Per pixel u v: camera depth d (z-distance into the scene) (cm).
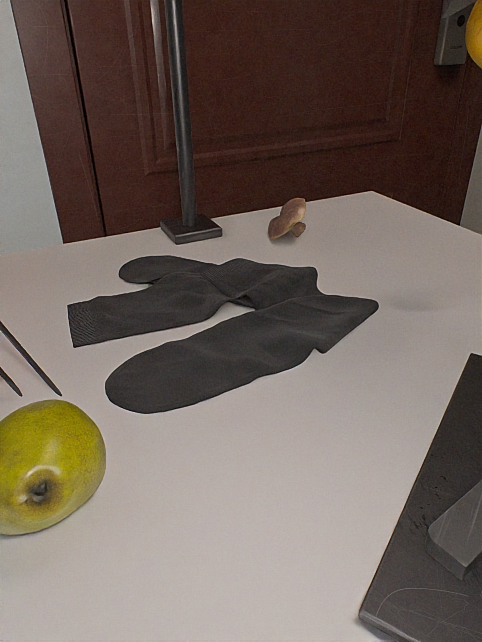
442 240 57.7
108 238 60.3
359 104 108.7
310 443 30.3
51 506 22.0
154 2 82.7
